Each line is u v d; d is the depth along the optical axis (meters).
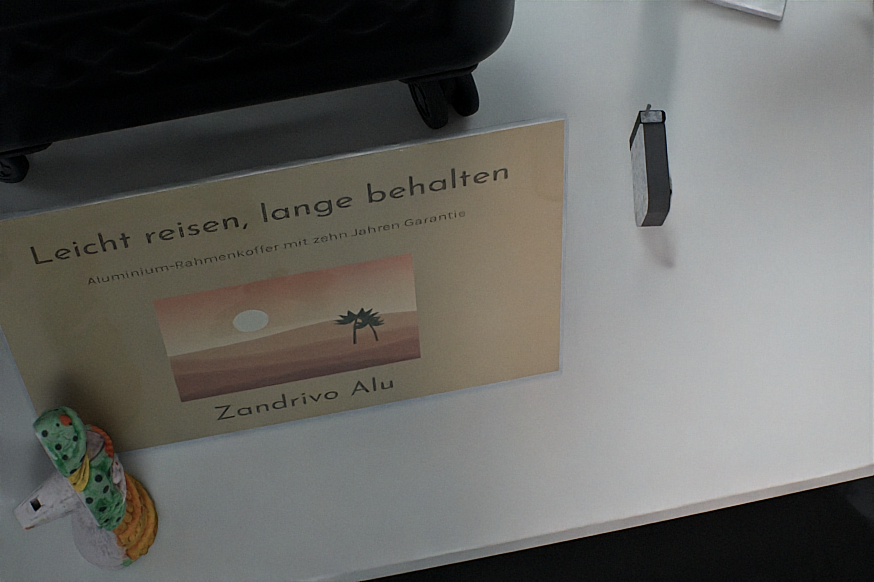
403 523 1.134
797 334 1.192
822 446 1.156
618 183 1.245
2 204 1.239
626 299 1.205
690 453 1.155
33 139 1.146
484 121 1.267
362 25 1.108
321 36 1.115
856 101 1.275
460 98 1.251
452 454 1.155
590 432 1.162
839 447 1.156
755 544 1.295
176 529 1.132
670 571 1.313
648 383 1.177
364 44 1.130
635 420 1.165
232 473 1.149
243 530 1.132
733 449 1.156
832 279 1.211
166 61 1.103
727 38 1.300
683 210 1.235
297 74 1.143
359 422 1.165
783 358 1.185
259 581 1.117
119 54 1.085
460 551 1.127
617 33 1.301
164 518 1.136
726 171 1.249
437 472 1.150
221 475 1.149
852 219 1.232
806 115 1.270
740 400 1.171
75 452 0.964
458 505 1.140
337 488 1.145
